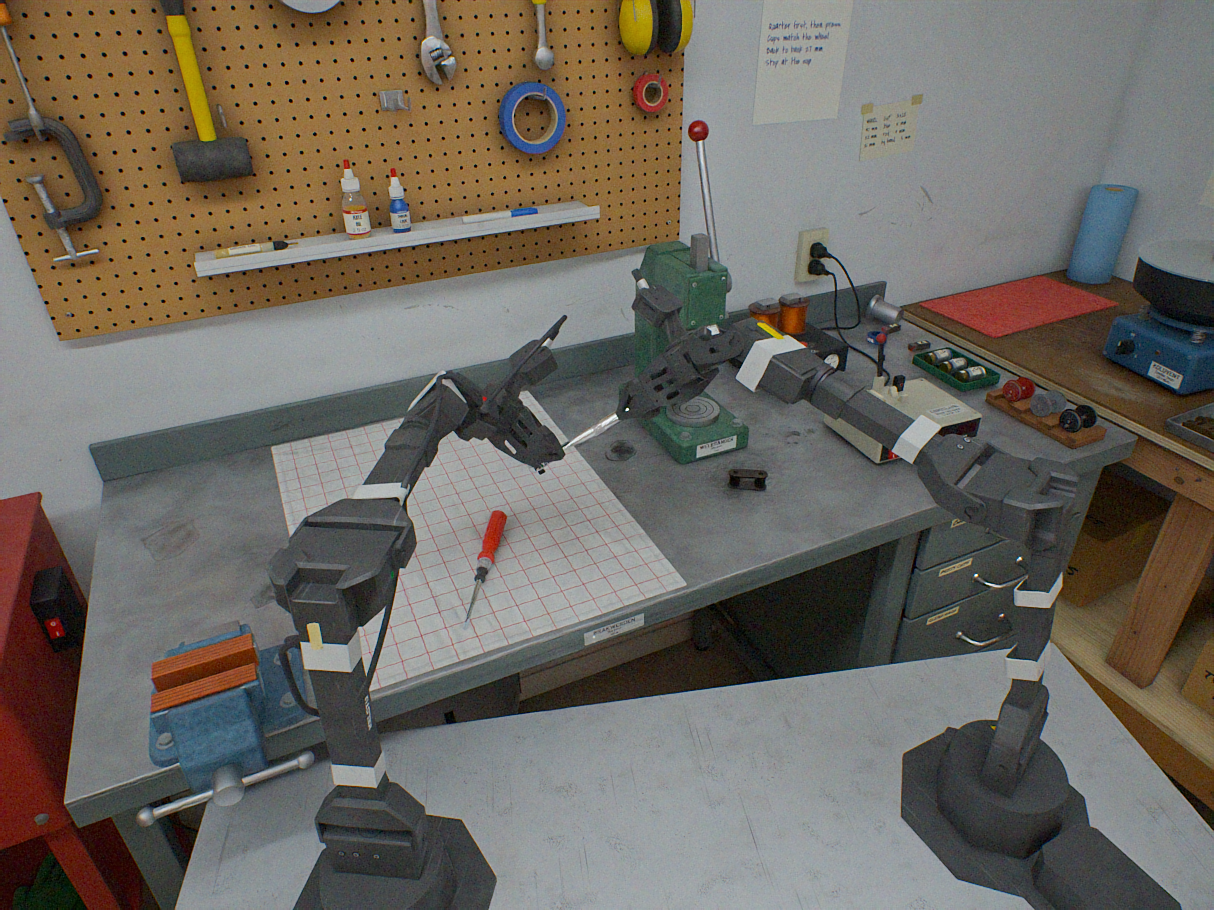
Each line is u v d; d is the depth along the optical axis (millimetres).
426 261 1459
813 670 1796
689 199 1654
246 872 912
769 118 1643
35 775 1066
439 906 831
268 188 1295
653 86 1449
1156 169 2022
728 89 1577
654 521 1283
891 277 1996
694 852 923
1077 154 2072
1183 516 1607
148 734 949
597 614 1106
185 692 836
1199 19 1862
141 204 1232
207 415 1443
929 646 1537
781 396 863
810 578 1718
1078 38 1893
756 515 1293
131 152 1196
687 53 1508
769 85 1609
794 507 1309
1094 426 1469
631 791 991
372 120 1313
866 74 1694
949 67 1776
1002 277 2169
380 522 735
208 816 972
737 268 1785
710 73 1546
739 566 1188
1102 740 1045
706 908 870
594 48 1410
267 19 1191
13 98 1111
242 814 973
